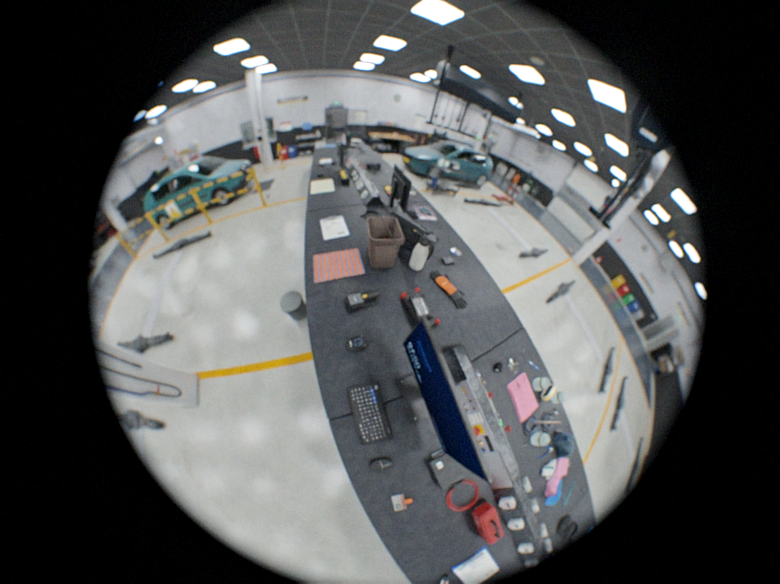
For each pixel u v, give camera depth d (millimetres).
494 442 521
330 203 1563
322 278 1023
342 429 575
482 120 6489
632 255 3535
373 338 865
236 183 2708
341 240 1256
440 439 492
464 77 1815
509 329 1032
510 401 735
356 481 434
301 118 4343
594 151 2403
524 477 418
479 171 5376
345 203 1595
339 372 730
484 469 247
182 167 1584
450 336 942
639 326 3273
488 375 824
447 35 963
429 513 353
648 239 2480
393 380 754
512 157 8792
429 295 1089
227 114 2567
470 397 666
